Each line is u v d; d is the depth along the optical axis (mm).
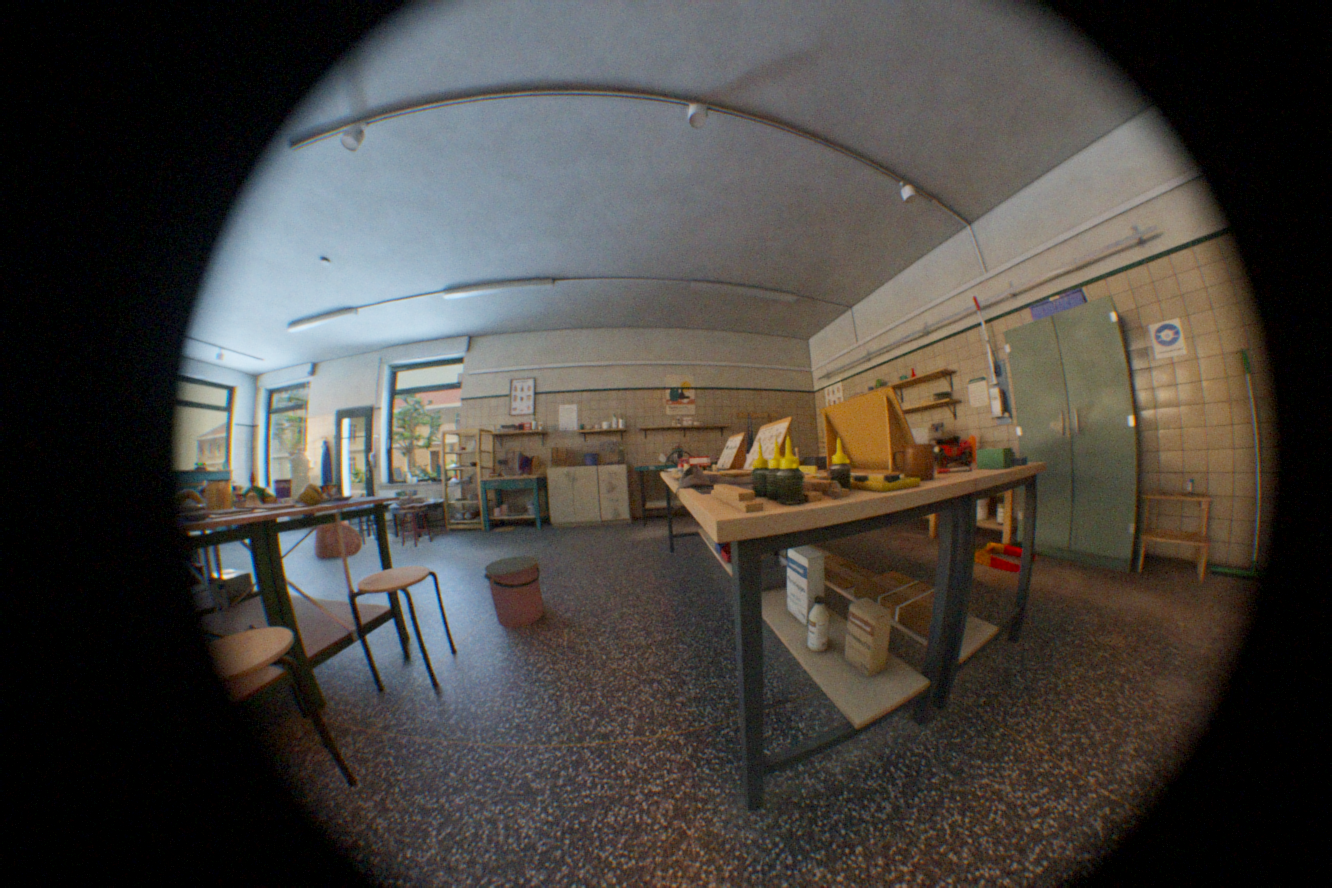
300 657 331
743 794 465
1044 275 1355
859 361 4039
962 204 1720
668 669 996
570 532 3426
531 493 3944
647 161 1556
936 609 602
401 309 2388
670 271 3072
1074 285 1217
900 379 3111
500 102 831
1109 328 866
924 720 578
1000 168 1232
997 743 420
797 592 1039
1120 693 336
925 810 331
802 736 635
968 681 676
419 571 801
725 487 558
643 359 4499
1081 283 1162
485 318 3258
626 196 1871
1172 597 493
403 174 962
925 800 354
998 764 364
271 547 330
